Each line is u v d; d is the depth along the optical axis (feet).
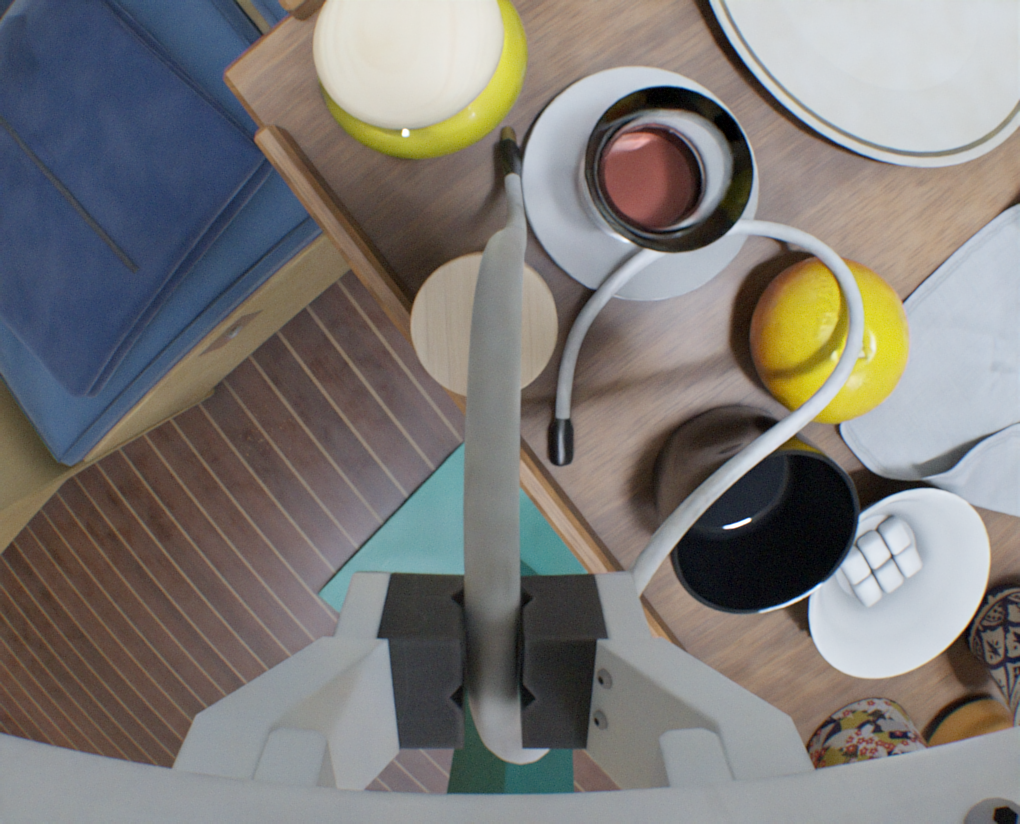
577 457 1.226
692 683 0.234
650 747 0.244
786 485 1.205
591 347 1.180
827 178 1.092
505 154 1.026
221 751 0.194
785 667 1.318
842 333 0.948
